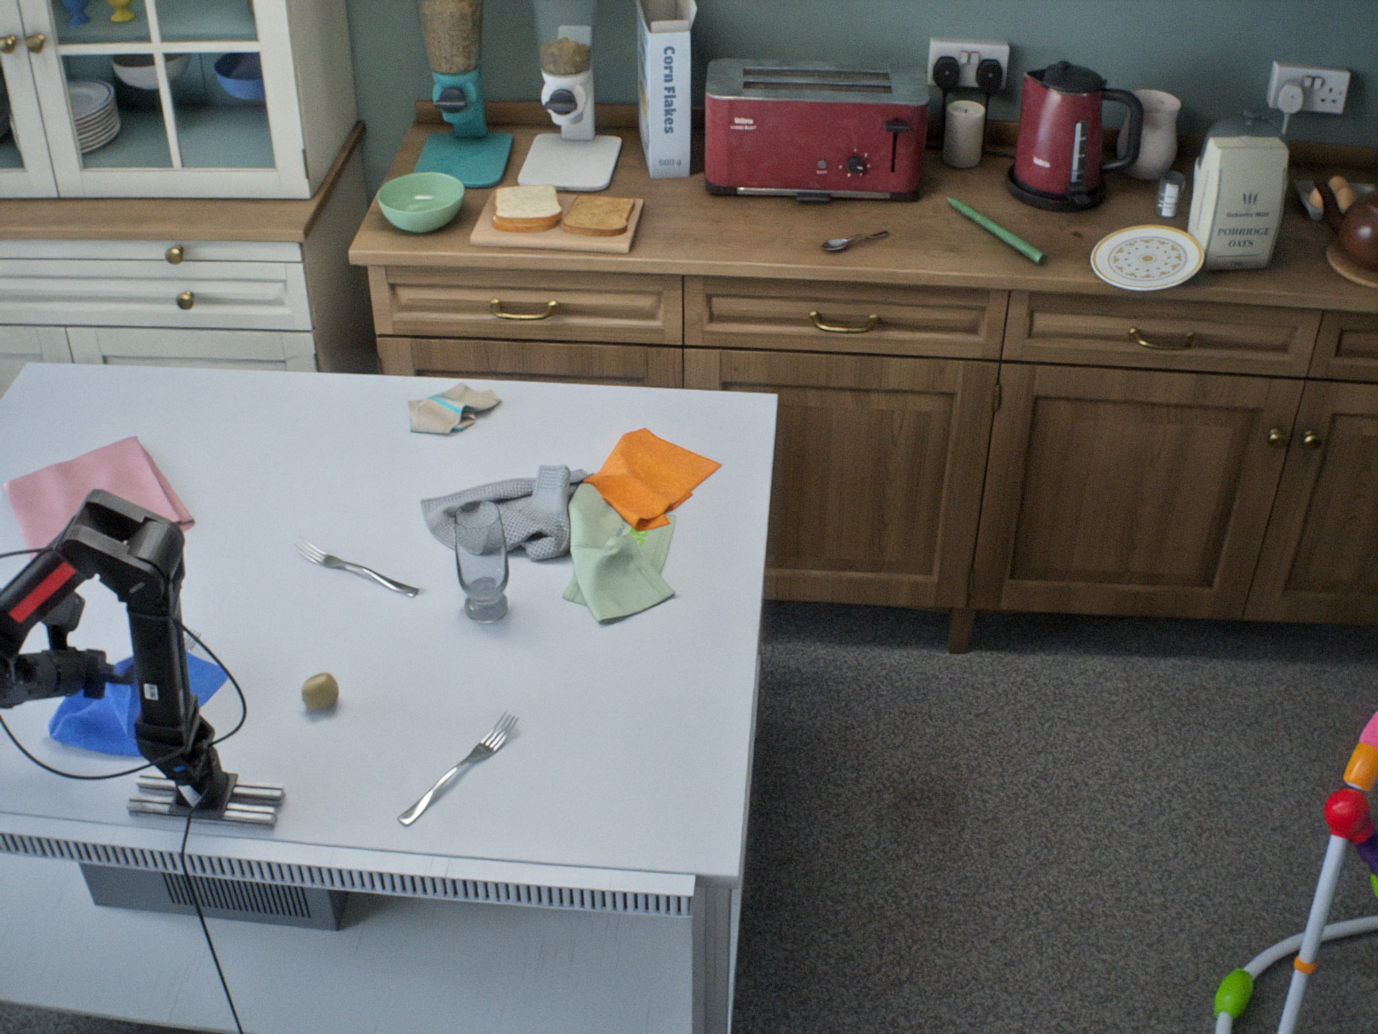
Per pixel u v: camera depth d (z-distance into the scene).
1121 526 3.008
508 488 2.408
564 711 2.078
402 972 2.372
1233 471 2.920
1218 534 3.013
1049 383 2.821
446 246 2.722
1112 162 2.848
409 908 2.467
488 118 3.088
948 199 2.877
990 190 2.909
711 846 1.908
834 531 3.054
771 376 2.847
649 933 2.441
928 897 2.792
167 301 2.892
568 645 2.174
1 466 2.466
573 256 2.698
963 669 3.239
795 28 2.980
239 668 2.126
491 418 2.577
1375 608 3.097
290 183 2.827
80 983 2.328
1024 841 2.891
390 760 2.005
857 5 2.944
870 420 2.894
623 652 2.165
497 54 3.043
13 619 1.721
